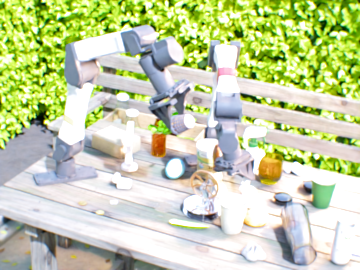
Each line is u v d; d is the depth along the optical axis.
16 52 3.823
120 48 1.795
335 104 2.691
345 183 2.188
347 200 2.083
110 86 3.113
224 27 3.411
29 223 1.923
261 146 3.611
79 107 1.980
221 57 1.993
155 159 2.288
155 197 2.053
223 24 3.480
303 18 3.281
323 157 3.475
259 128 2.684
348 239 1.716
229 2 3.389
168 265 1.762
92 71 1.941
